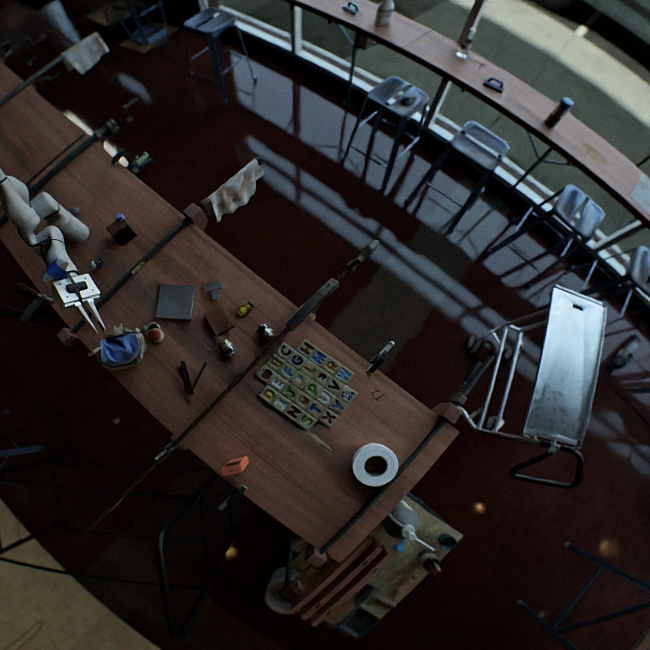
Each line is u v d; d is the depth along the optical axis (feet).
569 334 5.136
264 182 9.072
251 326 4.505
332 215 8.856
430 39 6.255
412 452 4.107
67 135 5.322
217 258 4.747
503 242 8.098
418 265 8.558
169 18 11.211
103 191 5.004
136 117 9.666
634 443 7.359
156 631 5.791
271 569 6.463
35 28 11.334
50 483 6.721
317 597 4.275
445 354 7.966
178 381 4.273
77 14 11.515
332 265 8.484
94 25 11.194
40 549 6.079
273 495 3.920
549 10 12.522
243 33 10.256
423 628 6.040
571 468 7.204
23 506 6.477
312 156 9.350
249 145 9.405
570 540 6.651
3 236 4.750
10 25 11.550
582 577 6.316
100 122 9.612
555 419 4.747
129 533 6.529
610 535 6.638
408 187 9.175
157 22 11.102
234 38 10.679
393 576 4.612
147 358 4.336
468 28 5.907
